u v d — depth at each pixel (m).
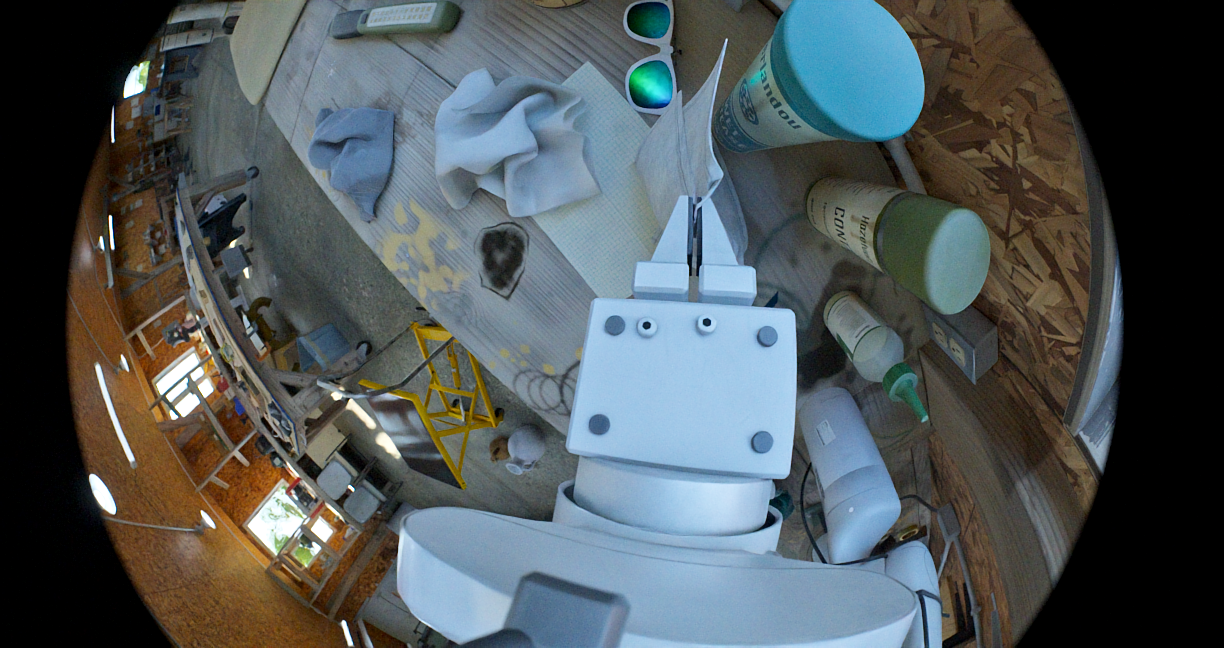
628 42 0.229
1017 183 0.054
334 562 2.897
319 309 2.204
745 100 0.123
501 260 0.390
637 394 0.086
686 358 0.086
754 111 0.119
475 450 2.452
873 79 0.051
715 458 0.074
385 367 2.251
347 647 1.552
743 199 0.283
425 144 0.331
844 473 0.250
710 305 0.089
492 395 2.000
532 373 0.474
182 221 0.864
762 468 0.070
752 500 0.066
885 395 0.334
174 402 1.880
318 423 2.212
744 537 0.057
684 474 0.071
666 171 0.166
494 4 0.222
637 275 0.104
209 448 2.196
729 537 0.057
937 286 0.099
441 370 2.029
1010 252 0.088
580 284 0.380
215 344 2.961
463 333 0.472
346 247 1.730
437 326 1.682
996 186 0.077
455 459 2.669
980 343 0.149
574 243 0.354
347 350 2.286
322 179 0.396
